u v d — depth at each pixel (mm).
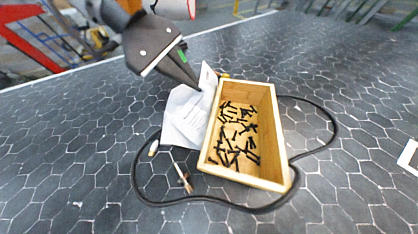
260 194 198
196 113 238
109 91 391
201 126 235
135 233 177
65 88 415
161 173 227
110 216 191
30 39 1749
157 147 256
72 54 2214
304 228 171
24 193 219
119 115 324
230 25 724
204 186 210
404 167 211
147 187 214
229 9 4277
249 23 728
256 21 744
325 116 286
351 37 536
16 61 1845
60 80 448
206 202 196
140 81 416
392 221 170
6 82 1665
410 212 175
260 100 285
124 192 211
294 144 248
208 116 242
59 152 266
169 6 358
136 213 192
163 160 242
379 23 2739
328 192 195
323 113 291
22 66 1911
